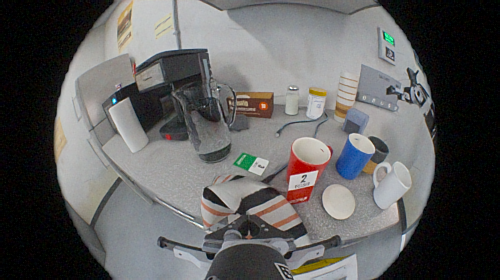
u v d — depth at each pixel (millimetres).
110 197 1018
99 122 485
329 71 467
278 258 51
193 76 452
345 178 234
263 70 574
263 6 349
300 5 296
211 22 449
